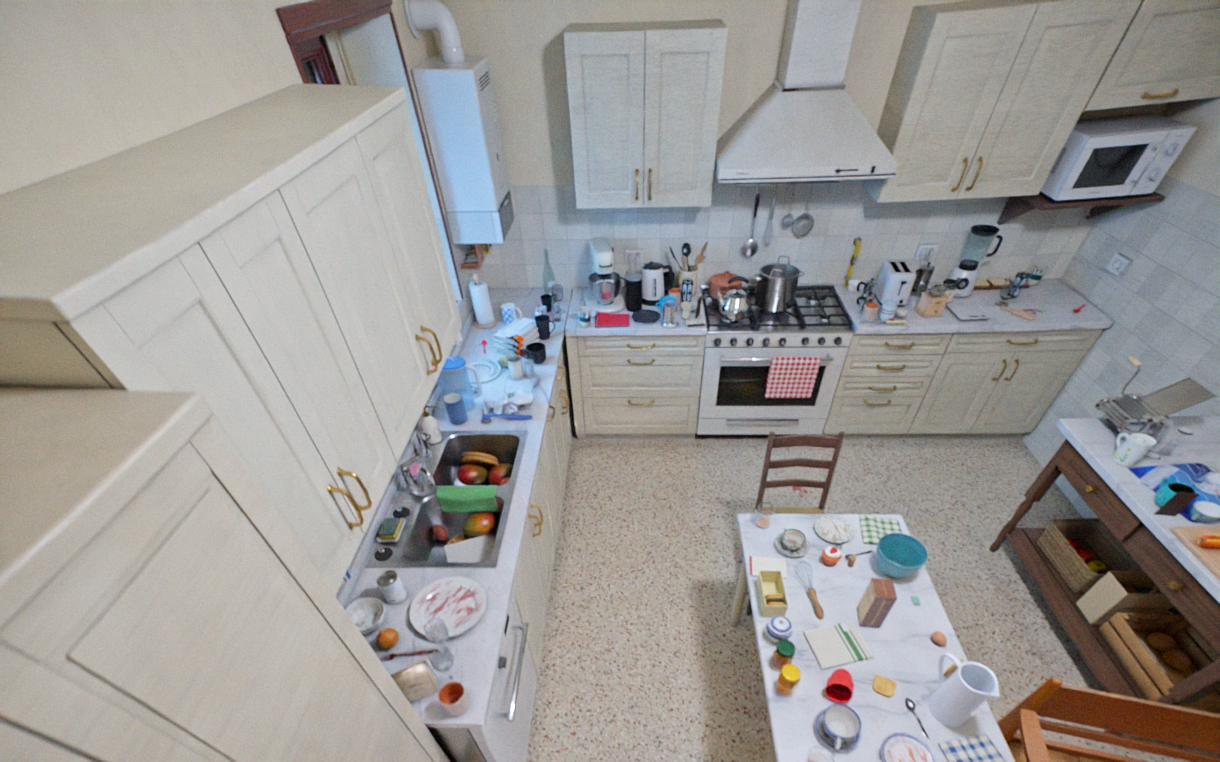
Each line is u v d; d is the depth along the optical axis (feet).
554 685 8.907
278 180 3.646
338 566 4.389
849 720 5.679
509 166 10.583
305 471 3.973
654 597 10.066
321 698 3.610
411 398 5.825
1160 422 8.021
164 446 2.384
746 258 11.727
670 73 8.722
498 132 9.768
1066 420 8.770
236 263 3.308
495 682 6.059
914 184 9.779
